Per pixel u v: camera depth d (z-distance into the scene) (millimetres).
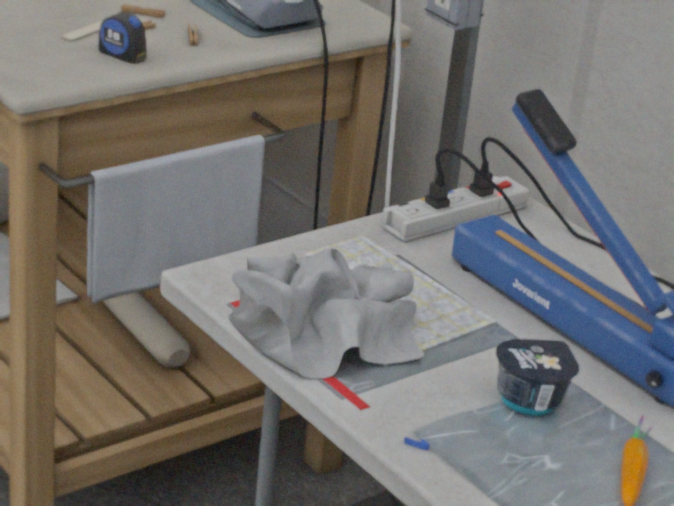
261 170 2589
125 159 2538
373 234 2422
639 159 2543
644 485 1934
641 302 2318
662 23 2443
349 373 2087
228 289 2243
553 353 2059
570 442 1998
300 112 2716
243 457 3163
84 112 2453
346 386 2060
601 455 1980
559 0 2609
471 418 2024
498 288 2294
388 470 1930
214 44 2586
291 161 3324
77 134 2463
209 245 2591
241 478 3104
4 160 2507
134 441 2835
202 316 2204
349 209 2862
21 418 2633
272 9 2613
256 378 3010
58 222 3460
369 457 1956
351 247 2373
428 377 2096
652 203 2543
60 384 2934
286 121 2706
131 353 3044
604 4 2530
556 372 2015
